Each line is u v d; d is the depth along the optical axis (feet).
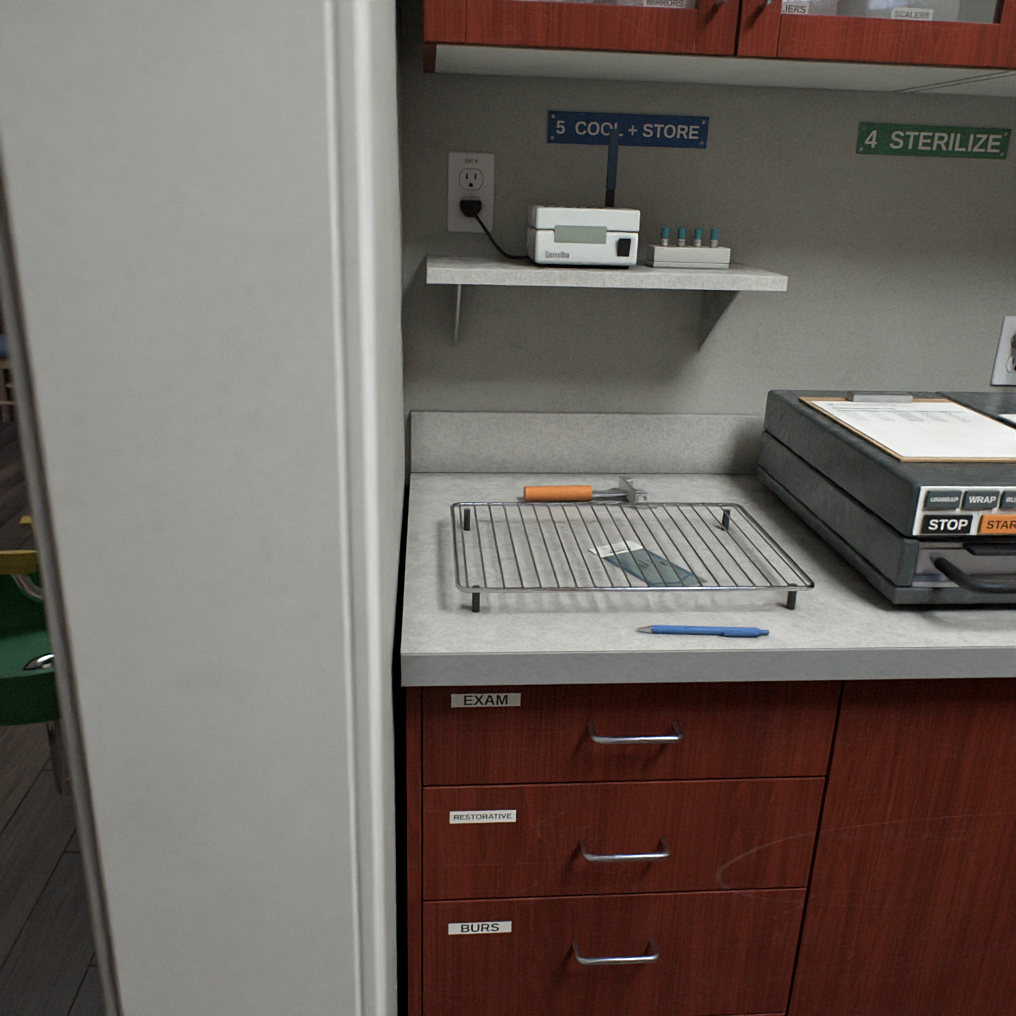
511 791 3.456
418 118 4.412
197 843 1.469
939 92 4.458
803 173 4.642
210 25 1.091
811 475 4.185
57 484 1.259
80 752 1.420
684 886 3.673
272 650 1.368
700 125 4.519
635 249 4.138
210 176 1.146
